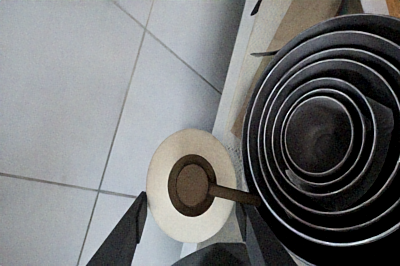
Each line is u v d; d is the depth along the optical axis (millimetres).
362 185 303
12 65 279
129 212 173
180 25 453
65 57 318
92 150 363
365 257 256
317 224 270
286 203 289
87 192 367
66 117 329
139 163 430
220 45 547
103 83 360
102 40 350
